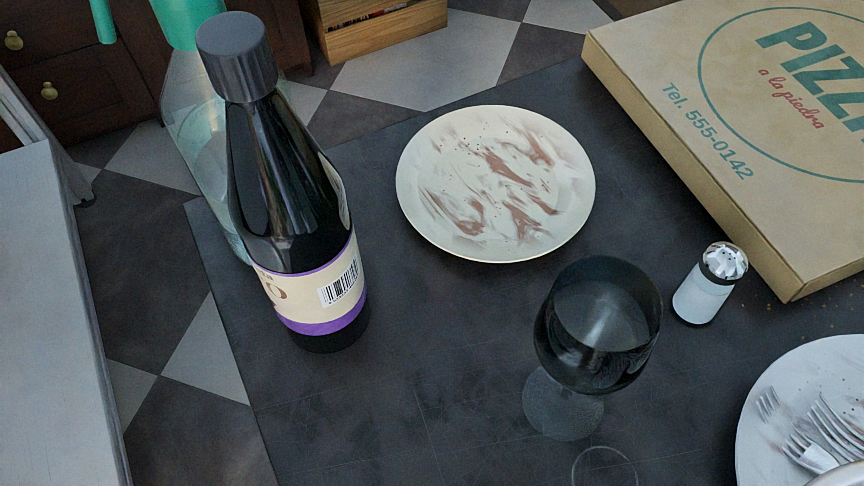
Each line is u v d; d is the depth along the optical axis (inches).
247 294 22.45
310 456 19.39
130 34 56.85
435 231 23.02
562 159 24.88
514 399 20.24
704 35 26.76
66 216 50.06
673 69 25.69
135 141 65.94
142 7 55.73
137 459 48.47
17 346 43.57
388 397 20.35
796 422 19.21
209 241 23.69
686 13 27.54
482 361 20.95
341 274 17.69
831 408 19.09
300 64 70.94
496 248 22.63
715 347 21.08
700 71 25.60
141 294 56.19
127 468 40.89
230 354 52.98
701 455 19.21
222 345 53.43
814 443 18.82
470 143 25.79
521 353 21.08
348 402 20.28
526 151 25.53
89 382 42.08
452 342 21.33
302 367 20.95
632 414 19.92
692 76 25.46
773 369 19.54
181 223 60.24
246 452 48.61
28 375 42.42
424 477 19.00
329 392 20.47
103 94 60.37
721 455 19.20
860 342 20.00
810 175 22.67
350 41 70.00
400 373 20.78
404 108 67.82
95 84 59.23
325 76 70.66
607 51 26.34
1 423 40.69
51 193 50.67
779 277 21.27
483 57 71.88
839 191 22.27
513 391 20.38
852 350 19.93
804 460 18.47
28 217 49.44
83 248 58.91
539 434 19.63
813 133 23.73
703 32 26.86
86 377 42.27
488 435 19.64
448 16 75.83
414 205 23.67
